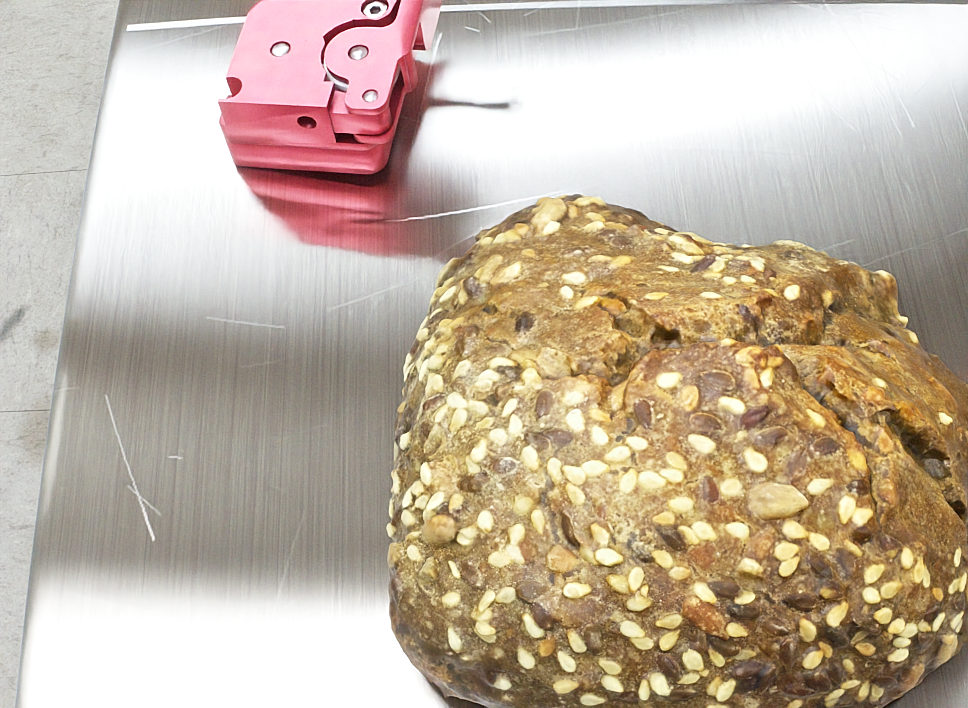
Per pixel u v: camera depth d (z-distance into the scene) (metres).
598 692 0.228
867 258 0.301
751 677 0.226
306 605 0.258
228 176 0.316
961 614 0.237
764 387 0.231
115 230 0.308
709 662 0.226
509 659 0.229
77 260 0.304
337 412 0.281
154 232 0.307
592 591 0.224
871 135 0.321
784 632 0.224
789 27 0.341
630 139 0.320
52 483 0.273
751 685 0.227
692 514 0.225
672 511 0.225
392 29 0.304
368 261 0.302
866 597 0.226
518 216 0.281
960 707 0.245
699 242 0.267
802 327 0.247
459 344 0.253
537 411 0.237
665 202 0.310
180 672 0.251
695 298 0.246
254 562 0.263
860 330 0.256
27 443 1.339
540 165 0.316
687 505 0.225
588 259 0.262
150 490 0.272
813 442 0.229
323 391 0.284
